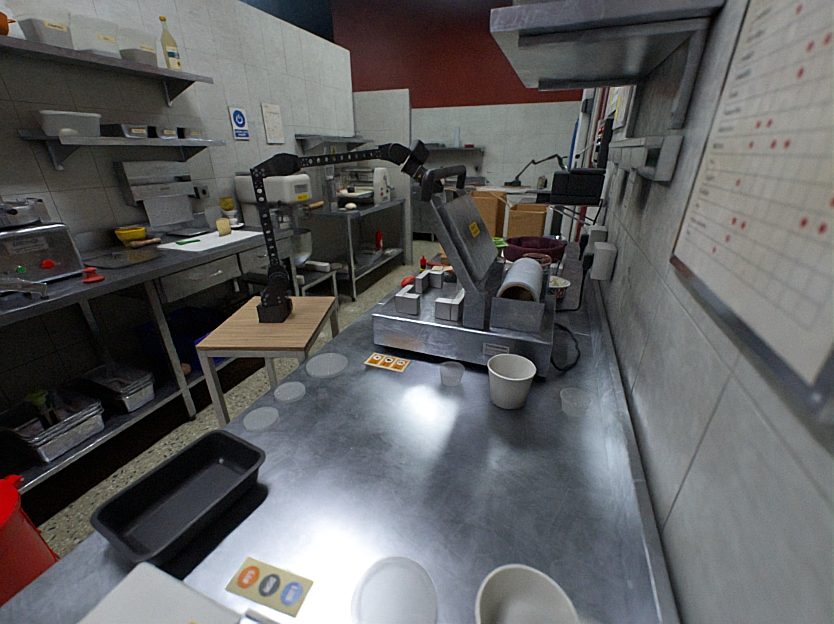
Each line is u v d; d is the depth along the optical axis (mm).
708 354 361
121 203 2105
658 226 603
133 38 1848
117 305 2164
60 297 1349
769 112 295
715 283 342
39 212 1487
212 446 598
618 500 503
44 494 1571
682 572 345
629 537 435
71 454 1489
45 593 425
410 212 4450
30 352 1822
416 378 821
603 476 572
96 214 1999
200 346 1156
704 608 299
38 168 1751
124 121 2059
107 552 468
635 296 682
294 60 3217
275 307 1282
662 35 526
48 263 1442
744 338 281
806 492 214
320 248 3988
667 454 422
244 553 466
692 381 387
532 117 5248
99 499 1547
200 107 2468
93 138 1692
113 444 1838
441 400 748
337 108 3907
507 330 822
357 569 447
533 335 799
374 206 3711
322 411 719
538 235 1678
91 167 1947
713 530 304
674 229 521
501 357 761
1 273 1333
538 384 798
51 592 425
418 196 5579
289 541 480
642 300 630
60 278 1548
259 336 1213
